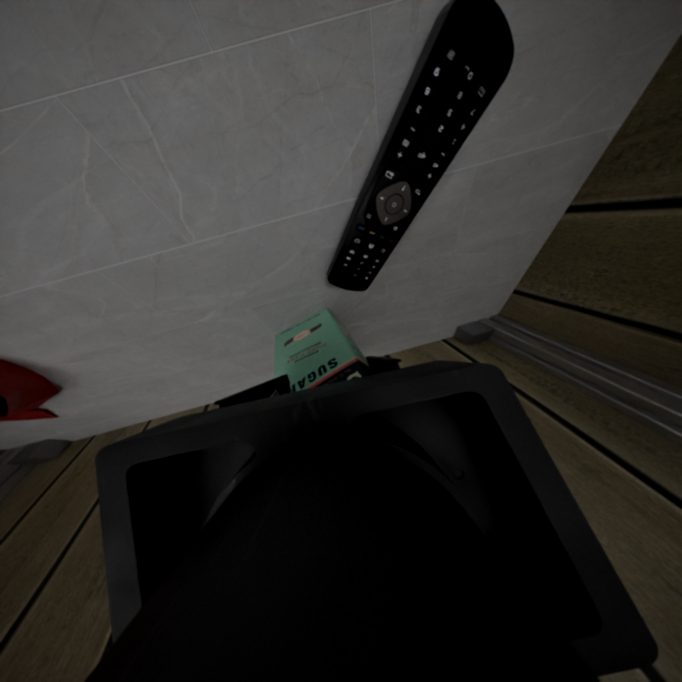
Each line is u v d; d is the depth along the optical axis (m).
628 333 0.185
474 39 0.086
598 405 0.201
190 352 0.229
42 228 0.117
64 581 0.182
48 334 0.172
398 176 0.120
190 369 0.254
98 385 0.239
